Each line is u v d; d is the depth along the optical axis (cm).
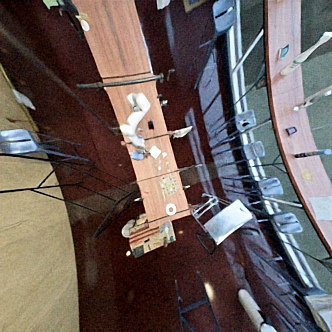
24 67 241.4
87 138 244.9
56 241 214.3
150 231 170.2
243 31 275.7
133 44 150.1
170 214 143.8
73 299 231.4
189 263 256.9
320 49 286.2
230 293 262.4
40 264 193.5
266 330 220.9
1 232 168.0
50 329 201.3
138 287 247.6
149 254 250.2
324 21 286.6
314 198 163.9
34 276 187.2
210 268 260.4
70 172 241.1
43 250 198.0
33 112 239.9
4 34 62.4
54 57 245.3
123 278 245.6
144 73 151.8
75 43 248.7
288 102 164.2
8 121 211.2
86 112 246.2
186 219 258.5
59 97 243.6
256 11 277.6
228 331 260.1
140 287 247.9
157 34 261.5
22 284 177.3
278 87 163.5
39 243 195.0
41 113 240.7
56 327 207.9
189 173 261.7
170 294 252.5
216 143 268.7
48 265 201.5
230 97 262.4
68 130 242.9
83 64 248.6
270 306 267.8
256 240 270.1
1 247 166.2
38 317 189.6
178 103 262.8
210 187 265.2
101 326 242.3
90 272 241.2
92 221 242.3
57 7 248.3
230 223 172.4
